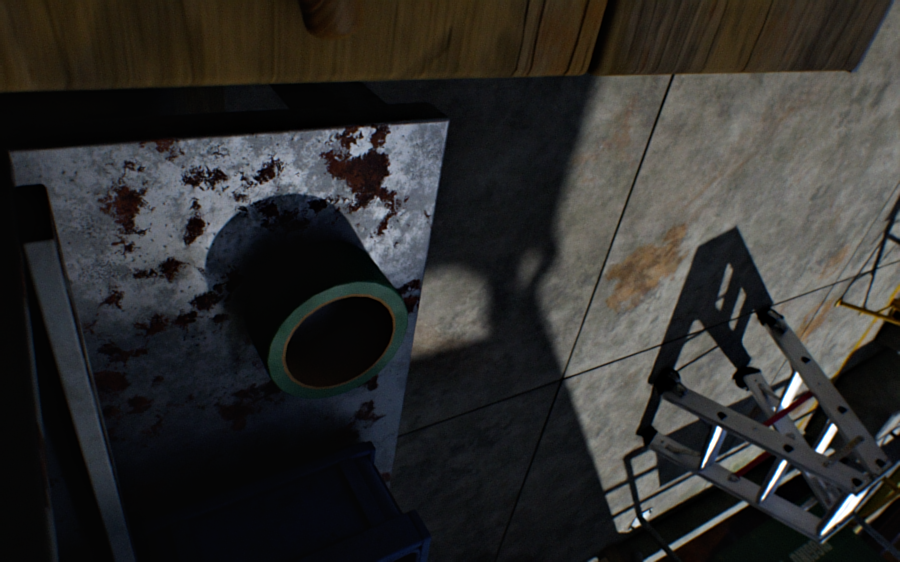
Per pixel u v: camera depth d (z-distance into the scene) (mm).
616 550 3683
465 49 153
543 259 1727
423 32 144
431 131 410
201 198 353
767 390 2980
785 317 3004
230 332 419
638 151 1670
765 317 2754
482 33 153
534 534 2930
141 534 456
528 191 1536
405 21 141
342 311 462
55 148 299
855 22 234
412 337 522
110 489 335
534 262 1714
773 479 2456
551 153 1500
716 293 2438
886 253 3245
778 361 3341
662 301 2239
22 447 166
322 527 485
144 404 416
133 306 369
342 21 118
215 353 422
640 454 3050
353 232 424
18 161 294
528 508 2706
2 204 252
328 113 383
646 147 1683
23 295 214
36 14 105
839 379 4267
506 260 1646
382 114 396
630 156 1664
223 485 505
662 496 3672
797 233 2511
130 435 425
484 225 1524
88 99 686
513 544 2864
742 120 1841
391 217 434
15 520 150
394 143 400
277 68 132
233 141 343
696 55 198
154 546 456
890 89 2215
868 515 4364
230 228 373
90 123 321
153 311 378
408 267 471
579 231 1739
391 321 427
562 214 1656
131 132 320
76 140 304
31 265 245
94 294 352
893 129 2419
